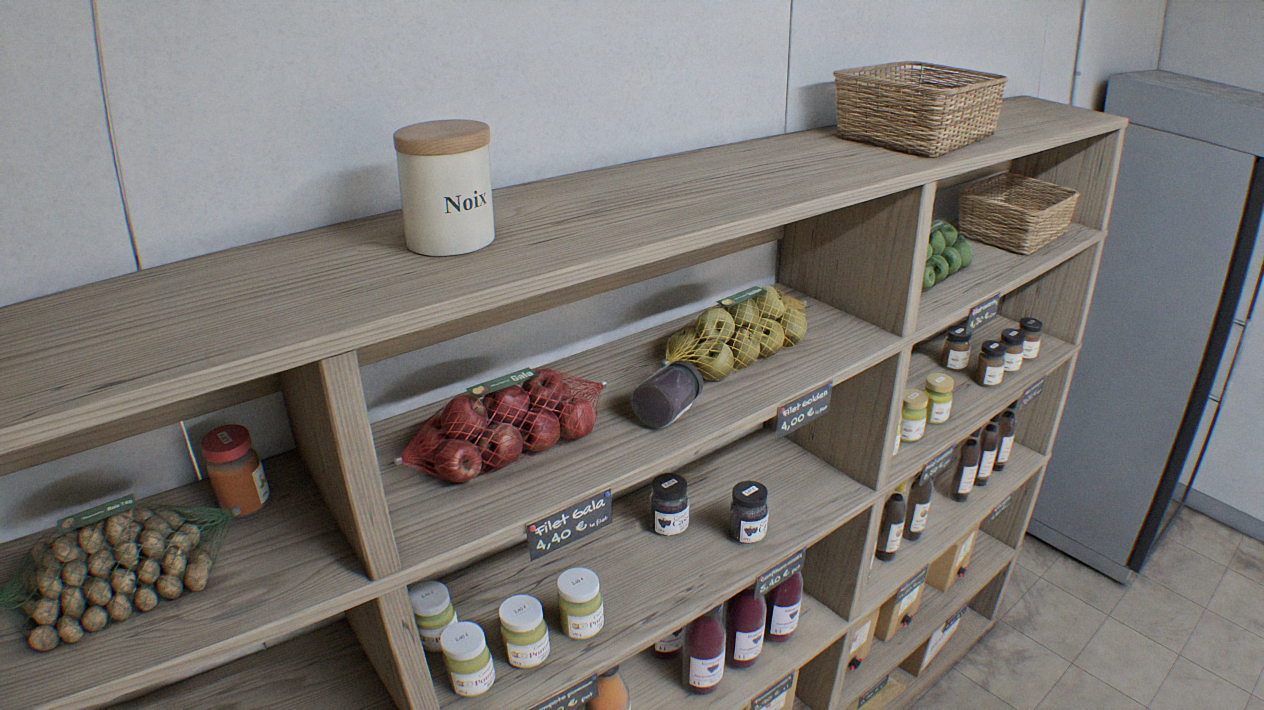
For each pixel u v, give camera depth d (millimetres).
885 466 1542
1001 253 1823
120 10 745
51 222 761
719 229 1003
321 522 916
